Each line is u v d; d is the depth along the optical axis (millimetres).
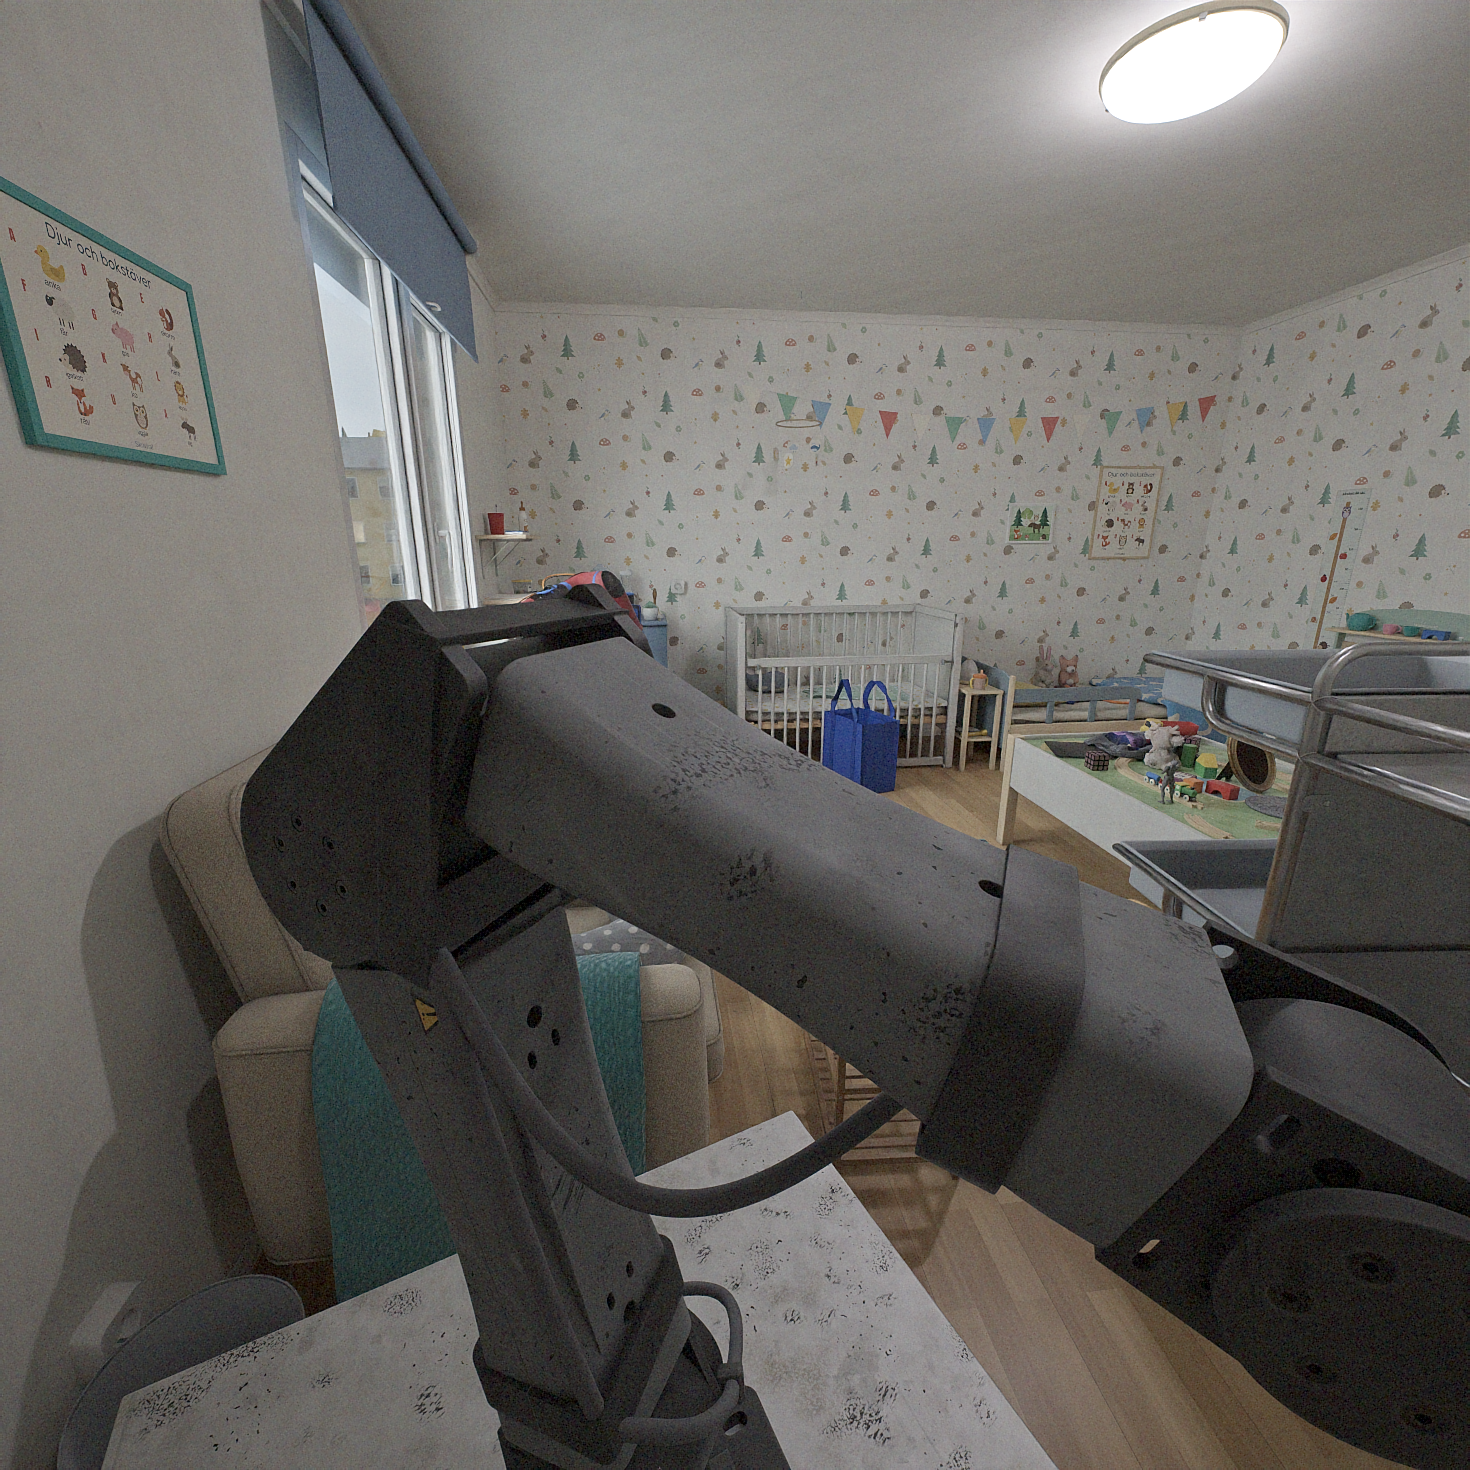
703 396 3844
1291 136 2154
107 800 944
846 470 4045
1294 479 3807
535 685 161
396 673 160
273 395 1411
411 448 2254
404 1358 399
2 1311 770
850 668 3687
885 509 4133
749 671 4307
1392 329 3285
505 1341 230
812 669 3663
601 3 1611
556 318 3655
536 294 3485
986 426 4063
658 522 3999
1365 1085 122
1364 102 1989
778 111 2017
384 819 175
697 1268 448
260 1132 966
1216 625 4365
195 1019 1106
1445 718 1061
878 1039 139
